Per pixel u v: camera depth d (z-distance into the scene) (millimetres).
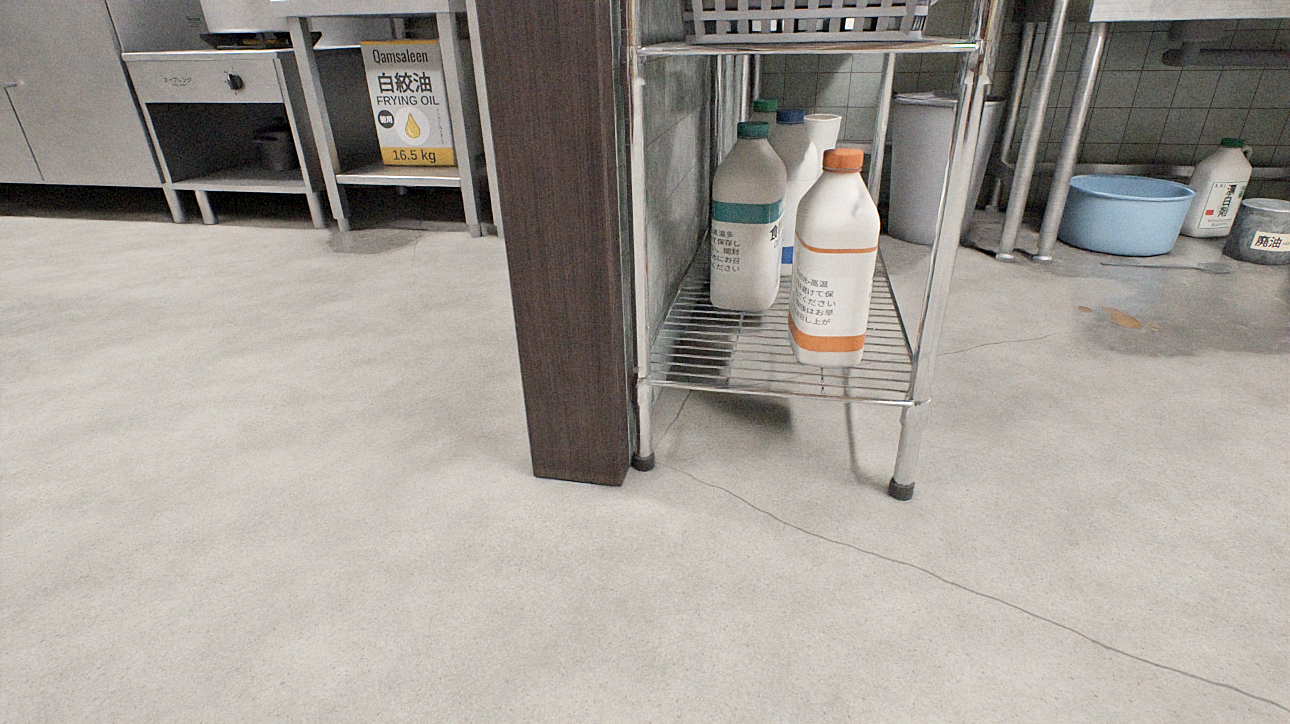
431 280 1598
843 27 997
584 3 620
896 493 830
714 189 966
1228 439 937
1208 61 1749
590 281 744
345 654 641
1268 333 1245
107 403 1090
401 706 590
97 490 881
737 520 803
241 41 2089
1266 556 734
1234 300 1391
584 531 791
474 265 1694
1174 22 1648
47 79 1945
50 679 622
